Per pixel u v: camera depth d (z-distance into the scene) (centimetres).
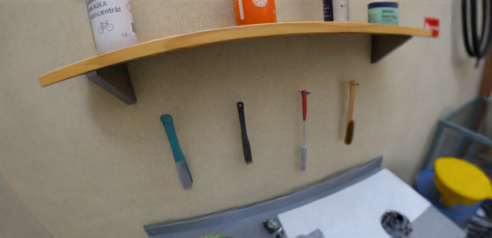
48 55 33.1
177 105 47.0
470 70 83.2
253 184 63.5
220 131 52.6
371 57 54.8
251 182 62.9
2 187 36.8
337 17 35.6
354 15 48.0
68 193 48.4
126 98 38.8
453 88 81.4
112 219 56.6
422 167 96.9
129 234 61.3
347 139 59.9
